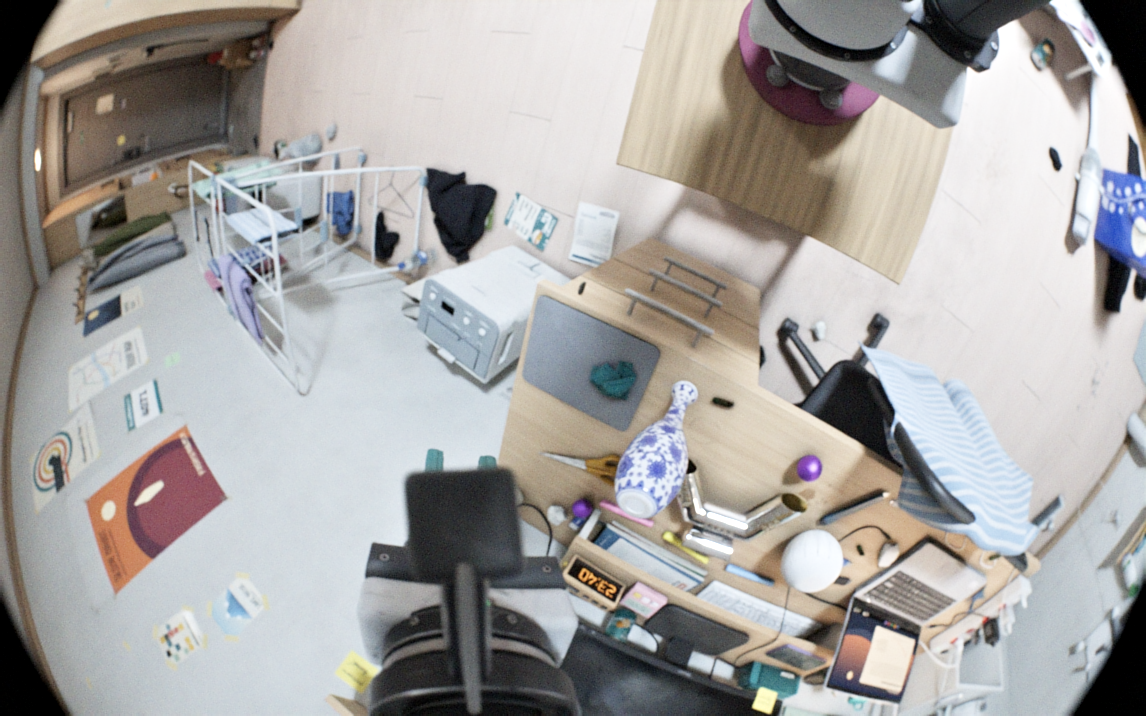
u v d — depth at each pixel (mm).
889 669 423
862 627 497
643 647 727
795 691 551
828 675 442
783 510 523
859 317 980
